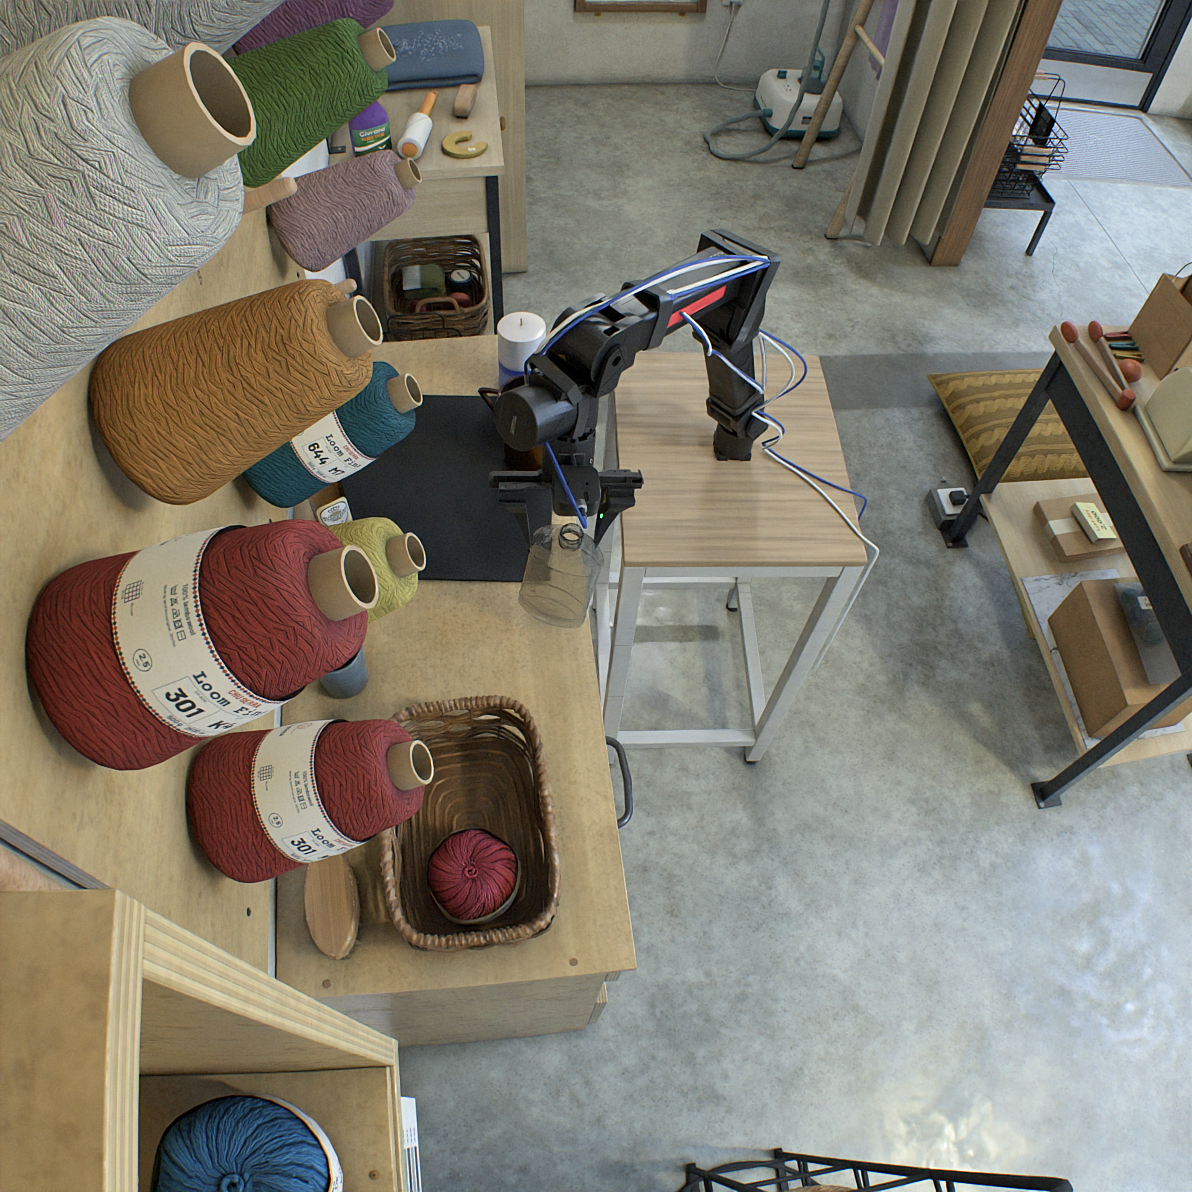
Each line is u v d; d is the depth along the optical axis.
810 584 2.284
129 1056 0.185
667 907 1.842
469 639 1.200
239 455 0.584
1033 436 2.424
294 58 0.747
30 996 0.180
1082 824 1.961
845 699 2.115
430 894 1.012
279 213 1.083
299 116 0.773
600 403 2.580
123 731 0.461
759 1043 1.698
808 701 2.109
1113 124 3.721
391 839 1.006
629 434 1.431
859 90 3.379
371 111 1.682
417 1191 0.680
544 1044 1.685
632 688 2.109
